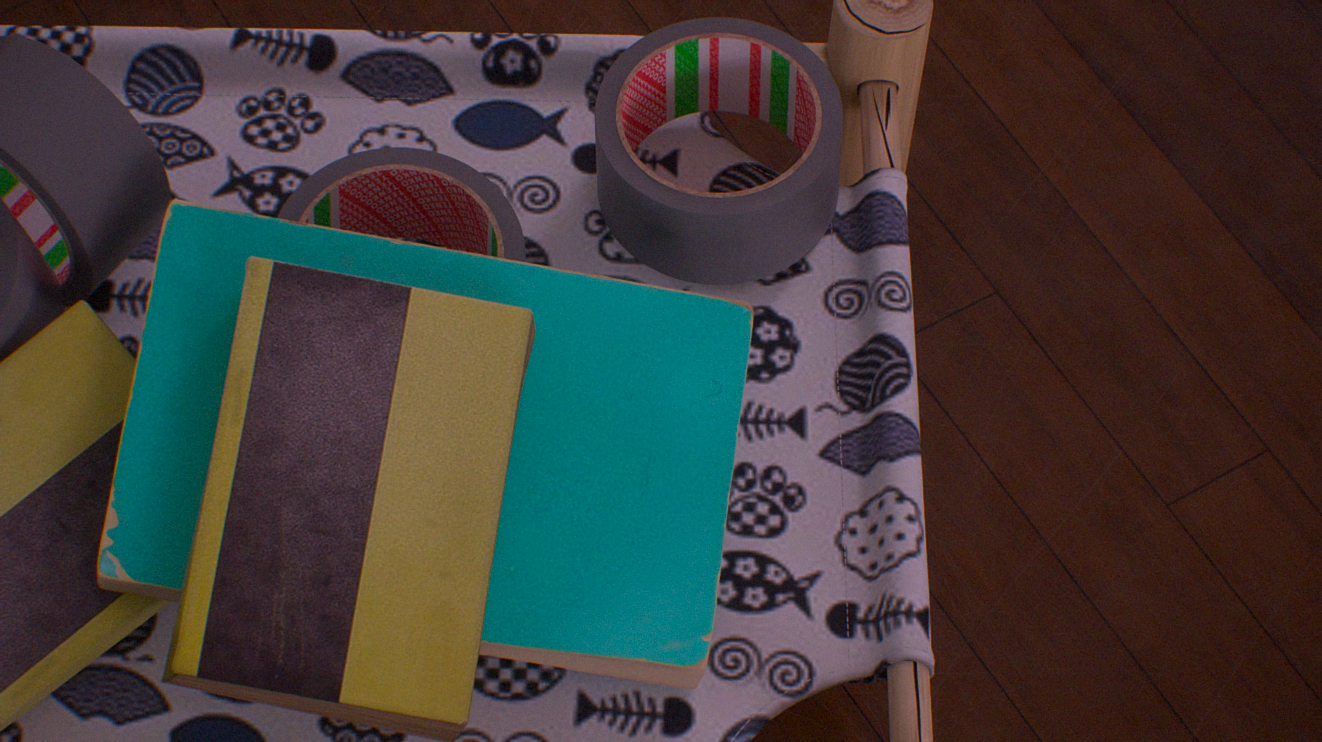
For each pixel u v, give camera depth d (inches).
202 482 47.85
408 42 55.00
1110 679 54.38
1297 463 56.83
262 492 47.26
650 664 47.92
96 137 49.67
